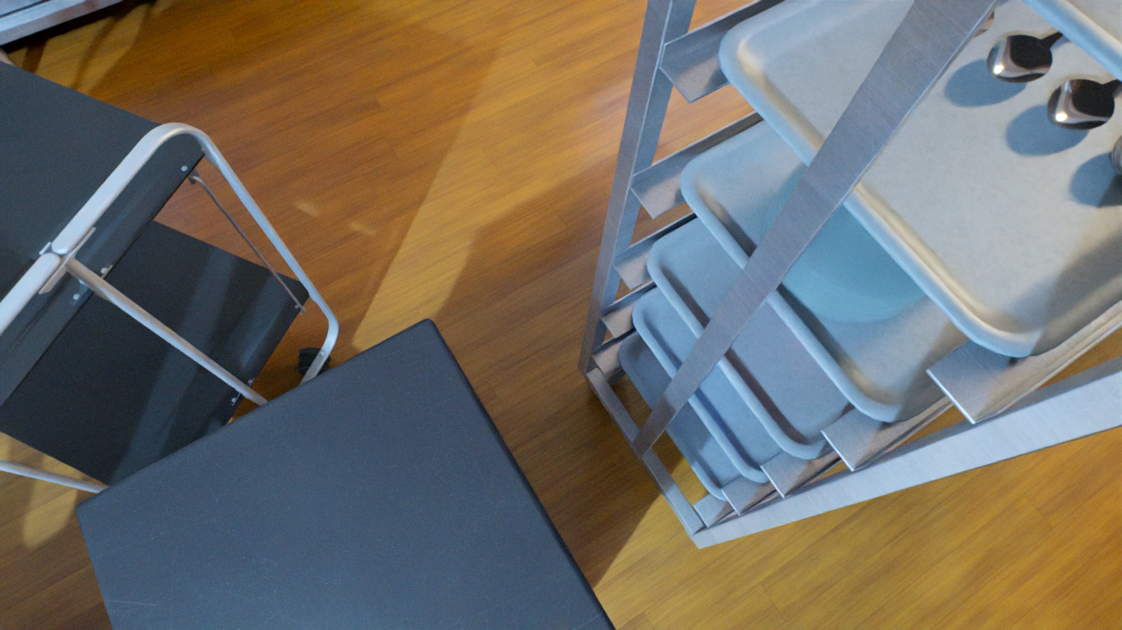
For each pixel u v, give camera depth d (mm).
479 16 1723
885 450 519
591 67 1661
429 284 1401
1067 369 1359
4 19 1434
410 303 1382
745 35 480
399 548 577
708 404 876
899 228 434
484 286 1403
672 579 1175
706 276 778
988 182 453
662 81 513
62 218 756
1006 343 385
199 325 1139
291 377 1310
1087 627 1160
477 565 573
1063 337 388
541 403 1301
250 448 610
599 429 1283
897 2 522
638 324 907
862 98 340
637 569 1180
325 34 1683
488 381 1317
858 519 1225
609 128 1583
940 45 289
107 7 1703
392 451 612
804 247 443
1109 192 452
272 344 1120
